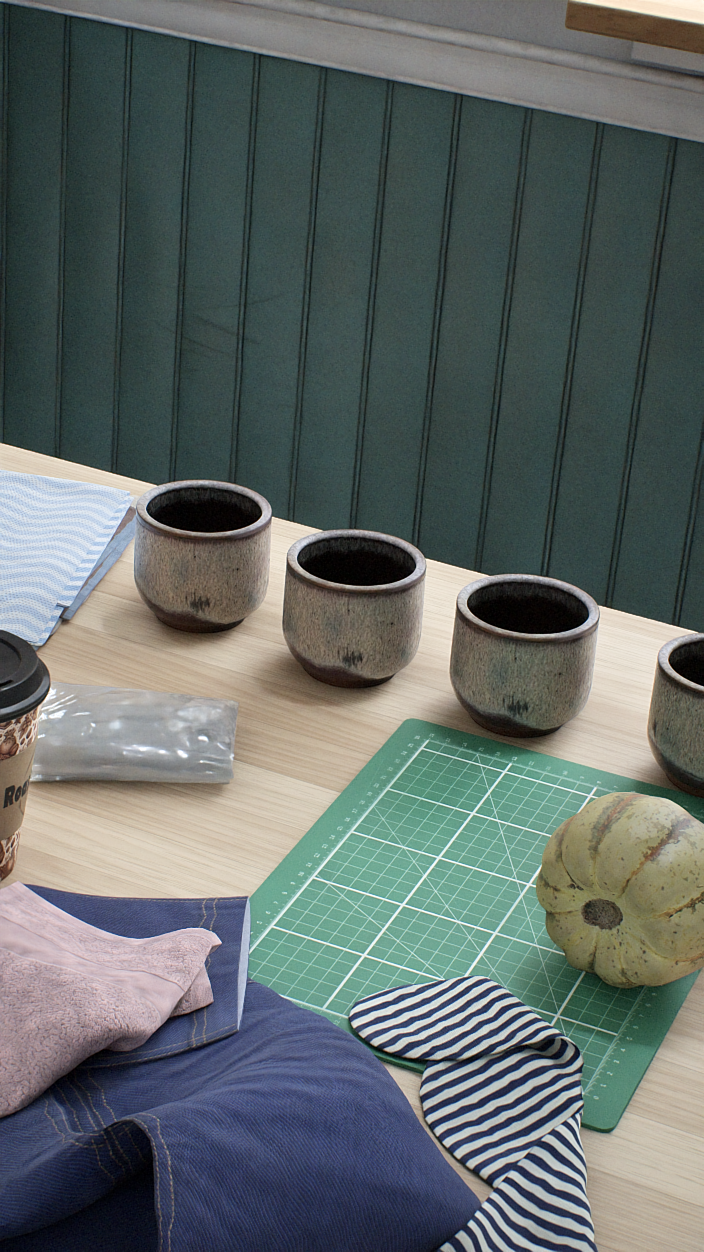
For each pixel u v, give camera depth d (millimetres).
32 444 3410
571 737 1424
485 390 3079
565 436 3057
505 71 2897
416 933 1234
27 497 1612
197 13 3038
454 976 1204
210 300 3197
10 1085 1076
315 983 1191
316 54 2992
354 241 3074
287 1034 1083
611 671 1499
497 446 3103
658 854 1164
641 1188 1080
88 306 3280
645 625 1556
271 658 1480
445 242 3022
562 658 1385
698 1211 1069
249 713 1420
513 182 2953
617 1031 1175
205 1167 968
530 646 1377
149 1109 1002
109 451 3359
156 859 1279
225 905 1239
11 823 1233
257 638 1501
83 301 3281
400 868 1285
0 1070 1083
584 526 3095
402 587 1421
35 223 3264
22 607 1491
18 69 3182
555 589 1440
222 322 3202
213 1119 991
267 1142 991
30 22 3147
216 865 1279
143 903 1238
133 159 3162
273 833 1310
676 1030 1183
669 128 2841
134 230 3204
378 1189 1003
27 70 3177
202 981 1152
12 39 3168
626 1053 1161
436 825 1325
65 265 3270
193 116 3101
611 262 2940
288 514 3279
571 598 1434
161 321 3241
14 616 1484
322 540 1473
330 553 1481
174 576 1471
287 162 3070
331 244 3090
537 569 3148
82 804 1321
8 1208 1002
